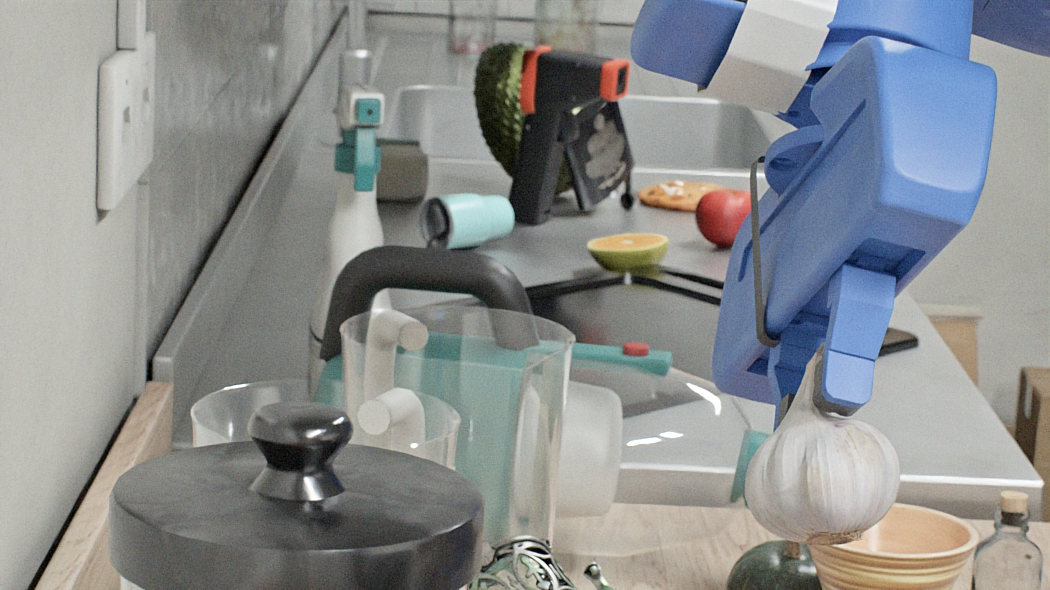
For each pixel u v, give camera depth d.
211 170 2.102
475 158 2.947
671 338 2.089
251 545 0.703
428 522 0.729
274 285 2.246
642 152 3.538
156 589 0.717
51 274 1.383
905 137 0.881
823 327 0.981
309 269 2.318
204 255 2.080
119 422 1.677
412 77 3.644
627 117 3.529
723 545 1.655
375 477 0.767
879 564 1.345
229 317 2.119
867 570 1.349
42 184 1.341
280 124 2.782
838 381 0.919
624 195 2.688
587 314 2.146
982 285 4.230
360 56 3.209
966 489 1.764
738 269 1.043
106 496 1.459
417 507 0.741
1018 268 4.224
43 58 1.326
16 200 1.269
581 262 2.410
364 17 3.212
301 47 3.036
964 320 3.940
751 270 1.022
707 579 1.587
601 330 2.097
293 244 2.423
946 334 3.925
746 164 3.475
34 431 1.353
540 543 1.273
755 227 0.996
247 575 0.703
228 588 0.705
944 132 0.887
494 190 2.757
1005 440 1.866
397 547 0.711
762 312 0.984
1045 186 4.194
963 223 0.883
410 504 0.743
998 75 4.153
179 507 0.730
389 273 1.584
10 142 1.245
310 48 3.188
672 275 2.308
